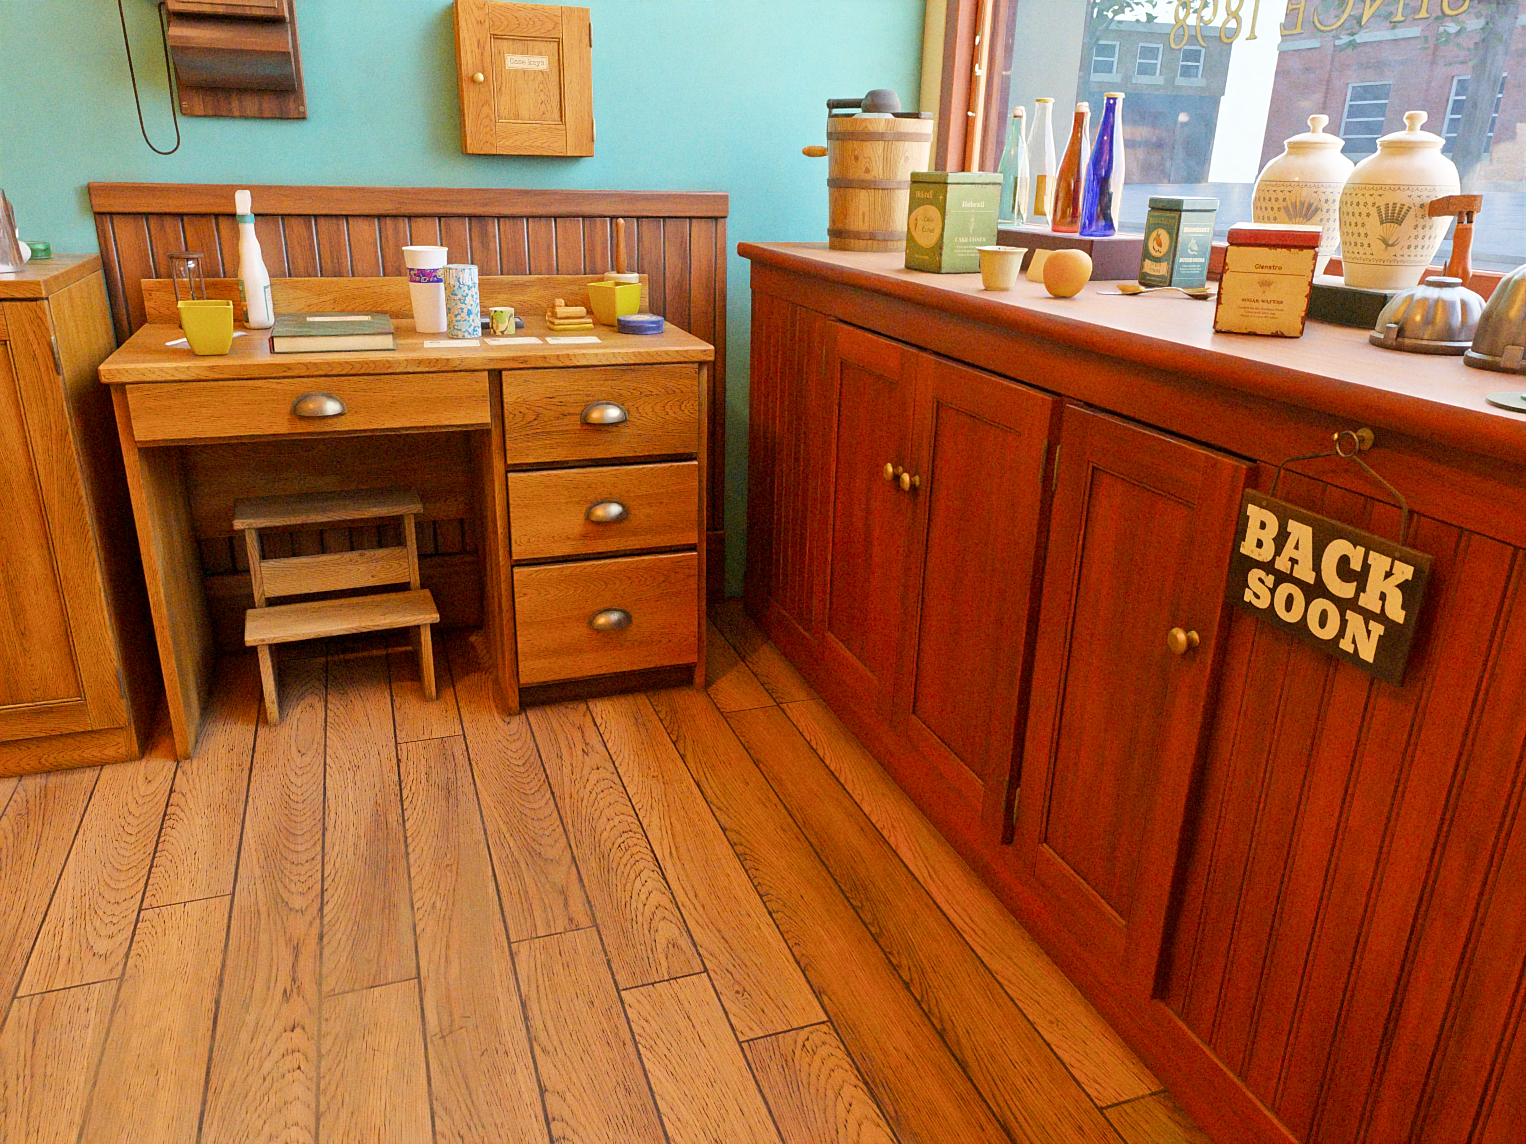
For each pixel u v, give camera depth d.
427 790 2.113
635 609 2.389
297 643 2.702
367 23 2.335
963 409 1.760
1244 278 1.316
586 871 1.885
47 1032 1.523
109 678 2.105
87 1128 1.377
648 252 2.681
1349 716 1.131
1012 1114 1.428
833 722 2.410
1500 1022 1.008
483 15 2.319
